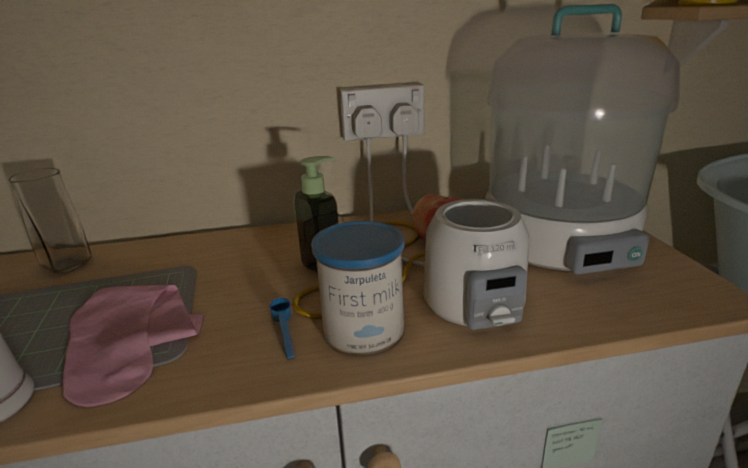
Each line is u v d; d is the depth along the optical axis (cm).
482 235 55.0
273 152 86.8
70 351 57.2
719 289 65.5
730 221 81.9
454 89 88.6
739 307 61.6
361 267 50.1
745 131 105.6
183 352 57.0
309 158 66.5
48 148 79.1
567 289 66.7
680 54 90.8
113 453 49.7
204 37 76.9
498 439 60.8
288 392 50.7
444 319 61.4
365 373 52.9
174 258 79.2
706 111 101.4
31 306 67.0
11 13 70.6
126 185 84.1
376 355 55.6
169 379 53.1
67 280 73.8
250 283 71.1
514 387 57.5
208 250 81.4
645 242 66.3
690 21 87.7
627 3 88.3
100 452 49.3
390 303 54.0
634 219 68.2
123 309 64.6
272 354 56.4
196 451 51.8
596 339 56.8
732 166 94.7
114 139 80.6
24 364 55.8
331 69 82.8
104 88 77.1
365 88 82.8
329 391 50.7
